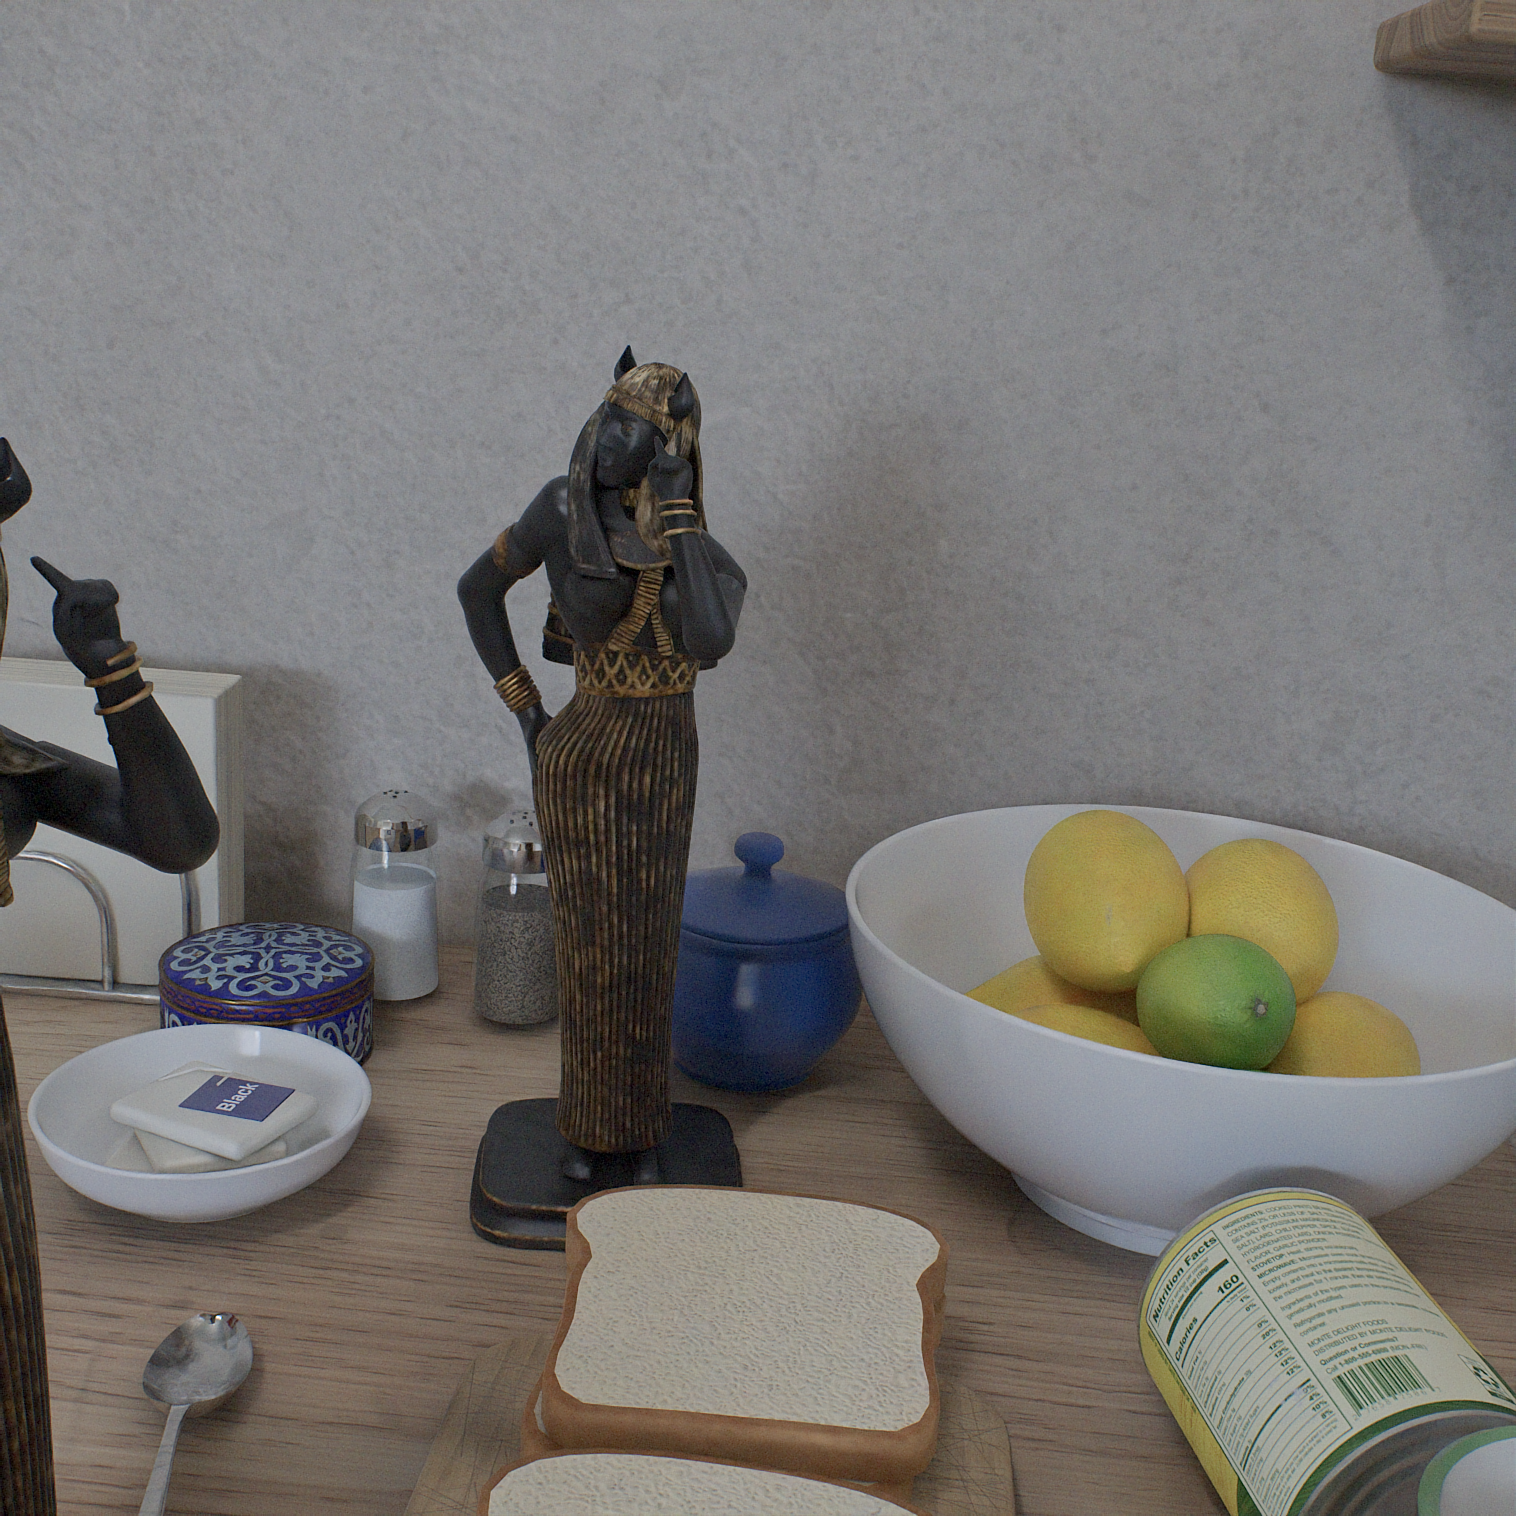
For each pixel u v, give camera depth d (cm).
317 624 82.1
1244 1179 55.6
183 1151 60.7
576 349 77.9
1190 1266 51.1
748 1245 53.5
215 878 75.3
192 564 81.8
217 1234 60.2
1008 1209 65.2
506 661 60.7
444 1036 75.1
